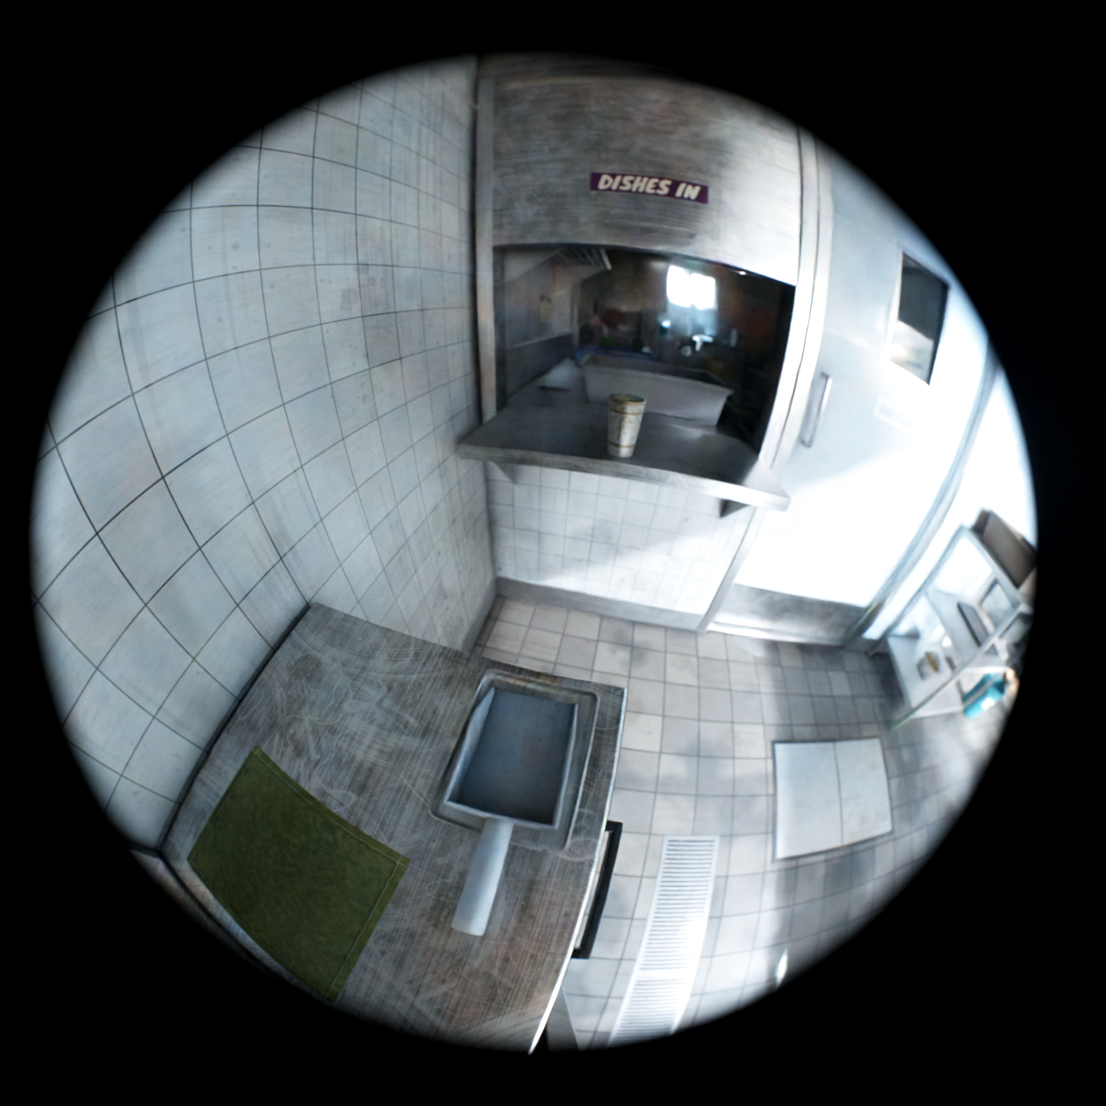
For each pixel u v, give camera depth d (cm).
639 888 61.2
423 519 81.3
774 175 29.8
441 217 49.5
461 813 25.9
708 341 337.0
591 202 51.8
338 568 53.6
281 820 21.3
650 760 95.7
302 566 44.9
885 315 43.7
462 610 118.0
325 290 33.5
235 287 20.1
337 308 37.3
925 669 78.2
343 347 42.0
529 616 146.9
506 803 26.6
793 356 61.1
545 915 17.8
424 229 46.8
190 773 21.2
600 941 48.1
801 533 101.1
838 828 57.4
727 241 48.9
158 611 20.8
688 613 133.4
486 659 41.0
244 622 34.1
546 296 143.4
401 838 23.2
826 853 51.9
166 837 12.6
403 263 46.4
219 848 15.5
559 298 170.2
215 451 26.4
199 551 26.4
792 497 94.5
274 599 39.6
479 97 29.4
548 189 51.2
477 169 48.2
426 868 21.0
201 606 27.0
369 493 58.9
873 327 48.5
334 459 47.8
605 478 106.4
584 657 130.4
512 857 22.7
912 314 91.1
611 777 29.2
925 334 85.5
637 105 26.6
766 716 102.2
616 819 80.6
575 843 23.8
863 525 88.4
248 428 30.3
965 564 65.5
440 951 14.0
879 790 61.1
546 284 138.6
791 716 99.8
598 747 32.0
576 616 146.9
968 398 37.8
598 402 109.4
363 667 38.9
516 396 118.7
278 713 31.8
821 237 36.9
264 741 28.4
